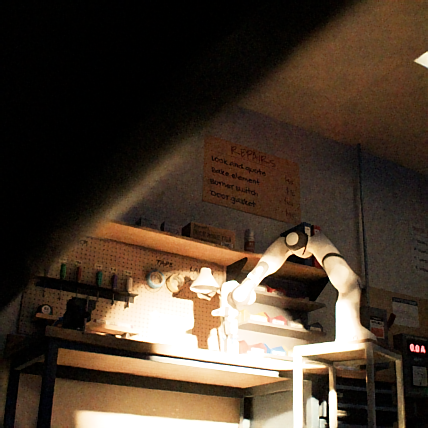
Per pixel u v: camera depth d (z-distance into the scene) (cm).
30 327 320.6
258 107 452.2
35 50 14.1
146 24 13.2
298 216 444.8
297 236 310.6
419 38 372.8
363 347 263.6
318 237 310.9
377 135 481.8
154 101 12.1
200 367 287.5
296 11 9.5
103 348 266.0
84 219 17.4
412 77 410.2
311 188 461.1
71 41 13.8
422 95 428.9
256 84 11.4
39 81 15.2
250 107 452.5
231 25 9.9
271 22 9.8
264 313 385.5
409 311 471.7
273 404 346.5
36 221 22.5
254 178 434.8
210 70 11.0
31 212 22.8
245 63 10.7
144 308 358.1
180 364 282.4
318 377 320.8
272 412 345.6
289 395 336.1
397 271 481.5
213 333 376.4
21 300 324.3
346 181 483.4
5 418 293.8
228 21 9.9
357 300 293.5
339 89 427.1
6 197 21.7
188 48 13.3
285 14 9.6
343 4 9.3
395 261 483.9
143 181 15.2
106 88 15.5
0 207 22.5
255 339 391.8
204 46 10.5
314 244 310.1
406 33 369.3
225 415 365.3
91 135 17.6
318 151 477.7
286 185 448.4
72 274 342.1
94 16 13.0
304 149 470.5
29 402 310.2
